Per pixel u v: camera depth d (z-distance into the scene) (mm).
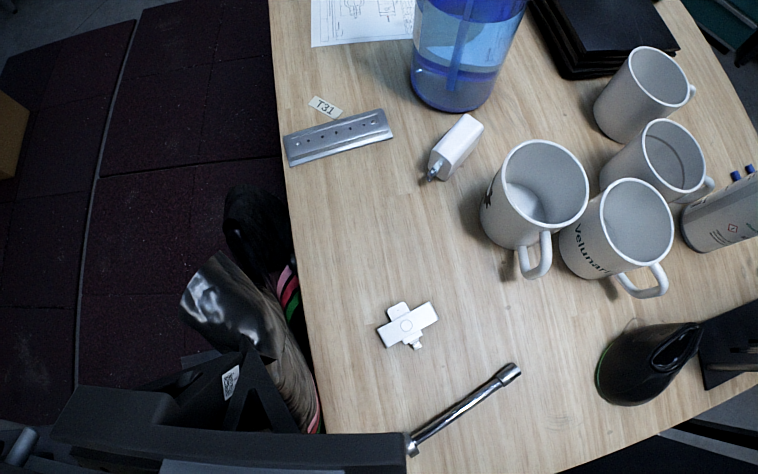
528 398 352
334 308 380
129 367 1204
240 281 158
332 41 464
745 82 1505
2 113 1334
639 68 379
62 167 1421
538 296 378
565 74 441
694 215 366
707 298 369
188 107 1466
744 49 1568
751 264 377
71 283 1286
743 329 353
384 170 416
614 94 375
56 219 1358
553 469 332
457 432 346
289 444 70
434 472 337
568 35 411
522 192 400
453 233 396
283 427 99
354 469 66
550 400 351
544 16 444
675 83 353
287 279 500
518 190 401
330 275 388
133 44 1583
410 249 393
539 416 347
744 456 1063
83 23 1684
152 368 1204
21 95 1552
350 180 414
